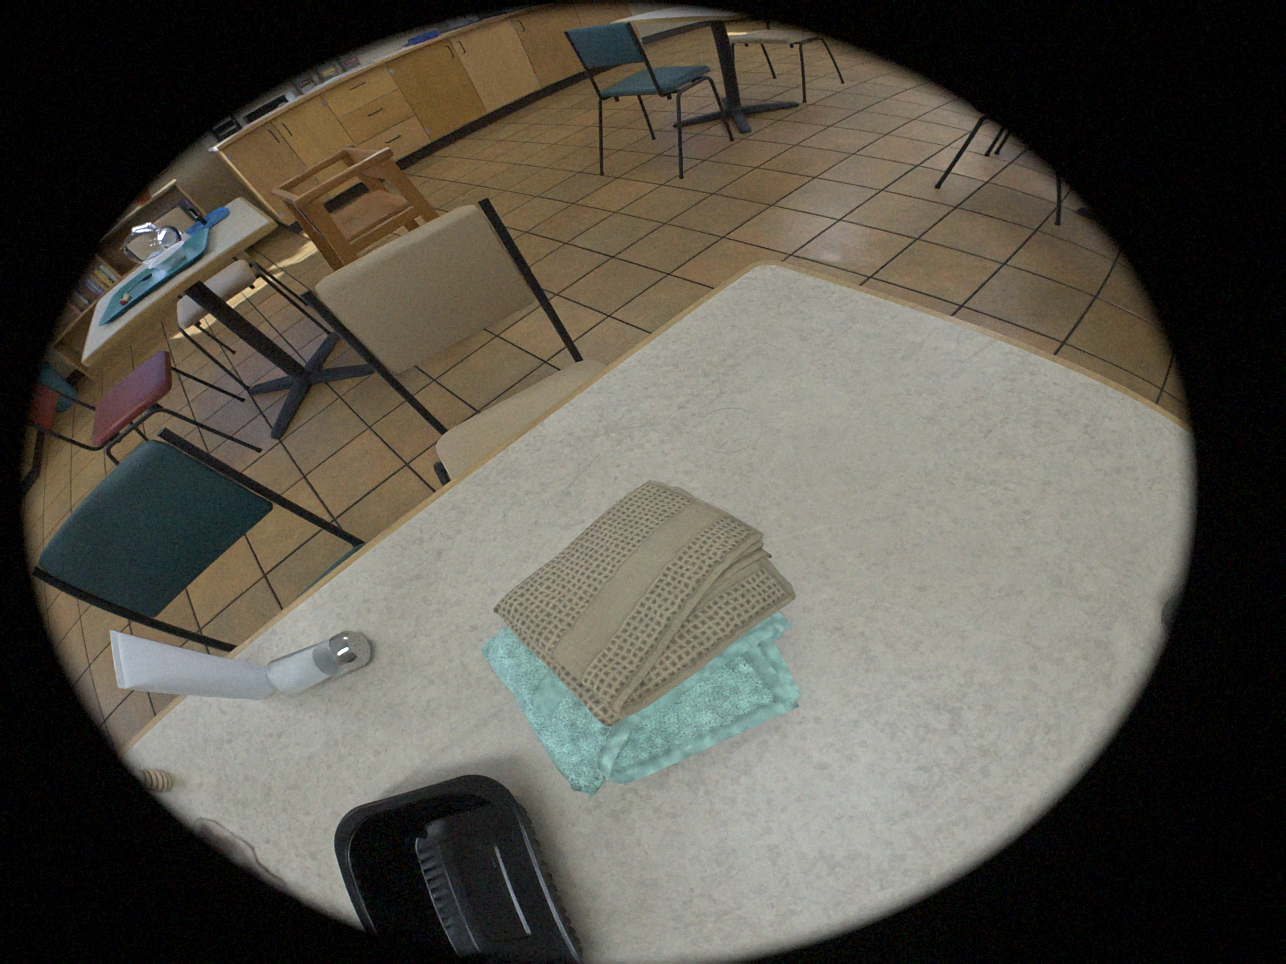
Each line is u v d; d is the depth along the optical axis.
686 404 0.501
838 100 2.418
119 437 1.543
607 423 0.515
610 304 1.811
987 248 1.498
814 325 0.516
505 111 3.614
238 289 1.889
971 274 1.452
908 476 0.398
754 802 0.303
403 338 0.871
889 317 0.496
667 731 0.325
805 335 0.511
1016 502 0.362
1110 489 0.344
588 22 3.310
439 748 0.375
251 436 1.980
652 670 0.322
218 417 2.153
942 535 0.365
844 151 2.054
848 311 0.515
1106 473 0.351
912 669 0.322
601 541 0.394
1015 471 0.375
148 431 2.311
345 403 1.915
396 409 1.800
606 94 2.100
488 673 0.400
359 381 1.970
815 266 1.648
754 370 0.503
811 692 0.332
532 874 0.261
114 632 0.340
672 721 0.328
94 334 1.315
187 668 0.365
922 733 0.298
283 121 2.682
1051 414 0.391
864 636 0.342
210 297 1.594
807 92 2.571
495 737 0.370
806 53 3.119
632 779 0.309
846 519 0.393
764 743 0.322
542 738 0.341
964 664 0.314
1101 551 0.323
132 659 0.332
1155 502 0.326
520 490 0.496
